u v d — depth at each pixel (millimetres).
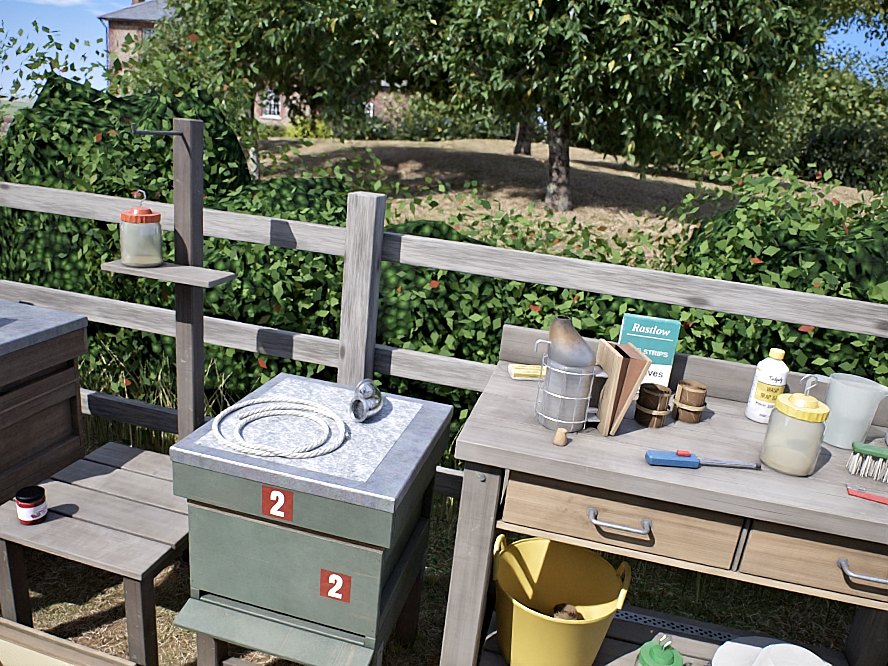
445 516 2578
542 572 1815
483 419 1429
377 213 1893
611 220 6767
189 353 1923
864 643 1702
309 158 13150
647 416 1473
